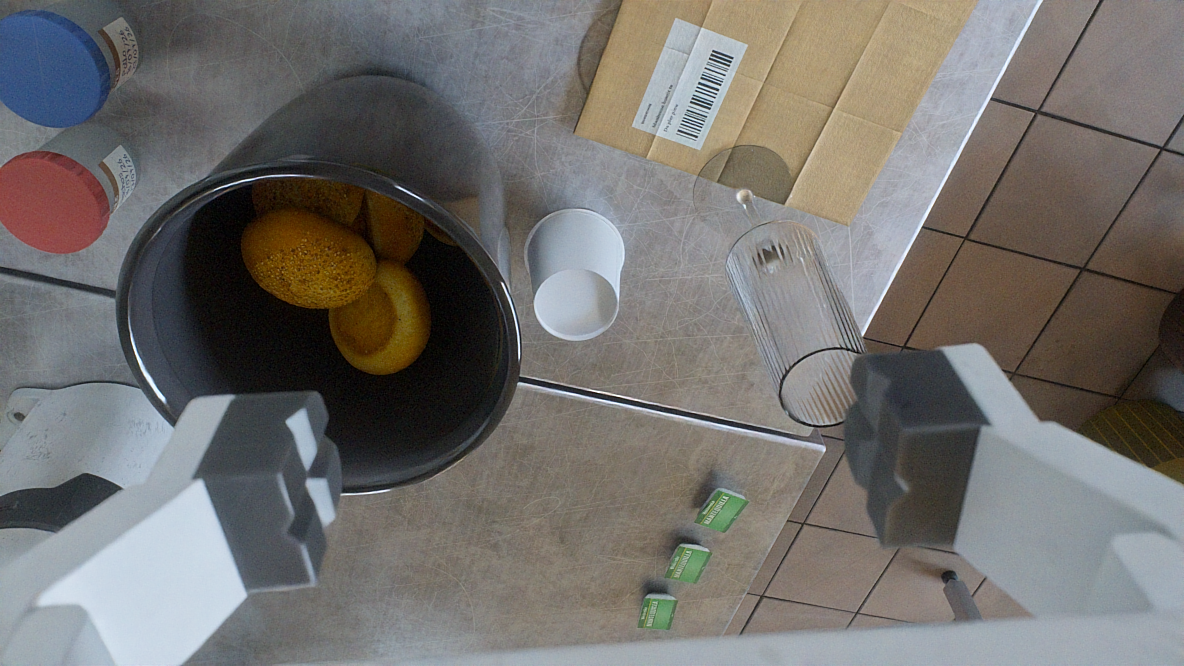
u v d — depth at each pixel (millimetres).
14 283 652
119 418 682
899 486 100
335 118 462
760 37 567
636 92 584
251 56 569
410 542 804
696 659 62
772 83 583
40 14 486
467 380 518
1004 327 1787
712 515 778
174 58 569
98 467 646
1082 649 60
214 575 98
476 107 591
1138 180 1622
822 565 2140
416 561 817
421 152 458
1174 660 59
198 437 100
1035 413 1906
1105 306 1765
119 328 433
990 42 578
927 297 1743
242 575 102
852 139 605
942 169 624
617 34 563
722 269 662
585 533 804
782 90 586
